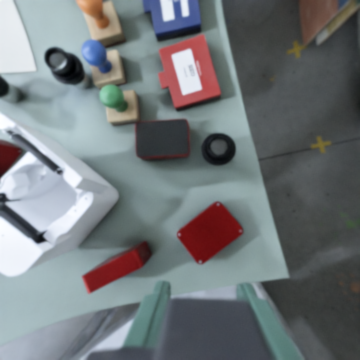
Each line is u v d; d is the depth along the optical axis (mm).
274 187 1184
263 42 1255
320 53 1218
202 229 328
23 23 413
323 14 1130
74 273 369
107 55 371
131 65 389
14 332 371
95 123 388
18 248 278
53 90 401
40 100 401
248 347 64
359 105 1177
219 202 329
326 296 1121
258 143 1212
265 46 1252
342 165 1159
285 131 1202
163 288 159
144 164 372
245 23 1274
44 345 1243
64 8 409
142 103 382
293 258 1146
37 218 304
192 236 329
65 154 277
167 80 360
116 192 365
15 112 404
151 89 382
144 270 358
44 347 1243
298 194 1169
